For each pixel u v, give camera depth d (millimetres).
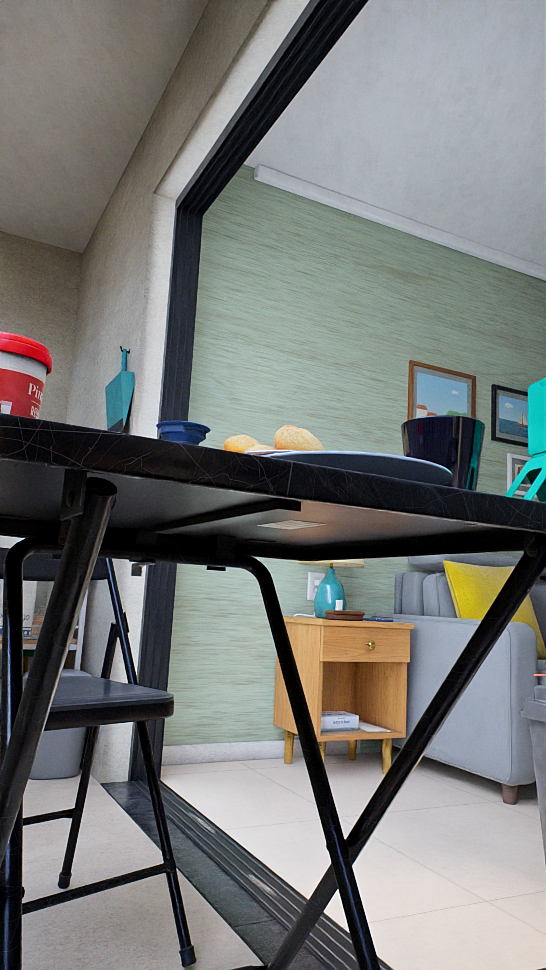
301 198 3251
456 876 1693
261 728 2832
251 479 446
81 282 3947
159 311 2638
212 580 2814
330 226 3309
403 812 2190
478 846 1917
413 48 2448
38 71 2652
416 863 1762
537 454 693
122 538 992
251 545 1092
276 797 2277
